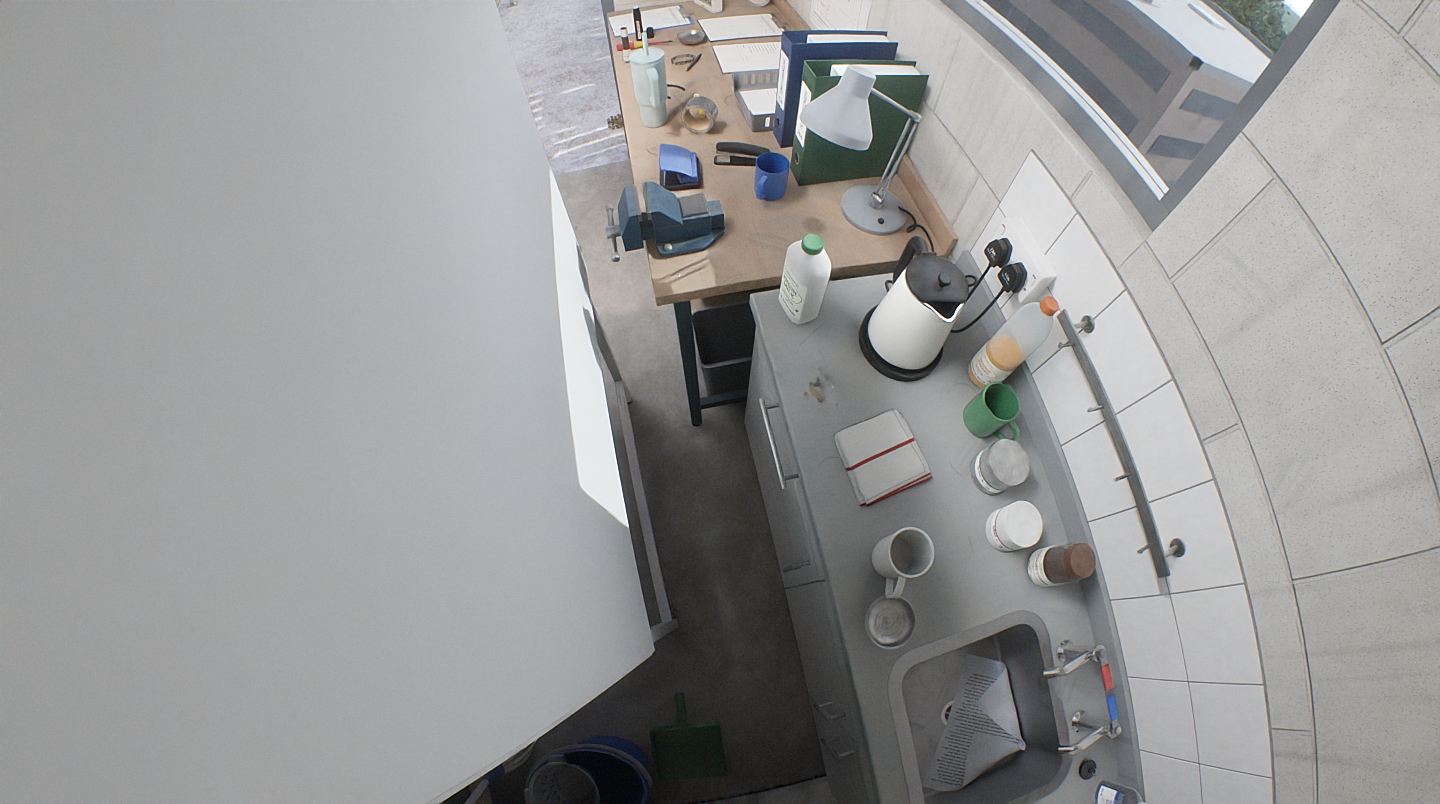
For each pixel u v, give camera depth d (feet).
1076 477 2.520
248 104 0.382
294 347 0.489
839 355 3.123
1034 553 2.544
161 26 0.213
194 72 0.280
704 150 3.953
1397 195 0.485
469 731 0.661
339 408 0.571
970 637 2.430
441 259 1.018
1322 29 0.507
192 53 0.269
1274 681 1.092
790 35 3.118
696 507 5.755
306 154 0.519
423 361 0.862
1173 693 1.690
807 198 3.703
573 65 9.613
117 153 0.205
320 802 0.315
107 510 0.200
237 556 0.337
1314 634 0.933
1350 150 0.606
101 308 0.209
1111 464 2.206
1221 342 1.406
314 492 0.485
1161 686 1.786
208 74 0.302
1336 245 0.776
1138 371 1.920
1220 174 1.192
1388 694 0.524
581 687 1.299
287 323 0.478
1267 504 1.232
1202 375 1.540
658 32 4.930
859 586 2.580
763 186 3.545
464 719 0.661
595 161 8.076
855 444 2.850
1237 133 1.100
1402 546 0.591
